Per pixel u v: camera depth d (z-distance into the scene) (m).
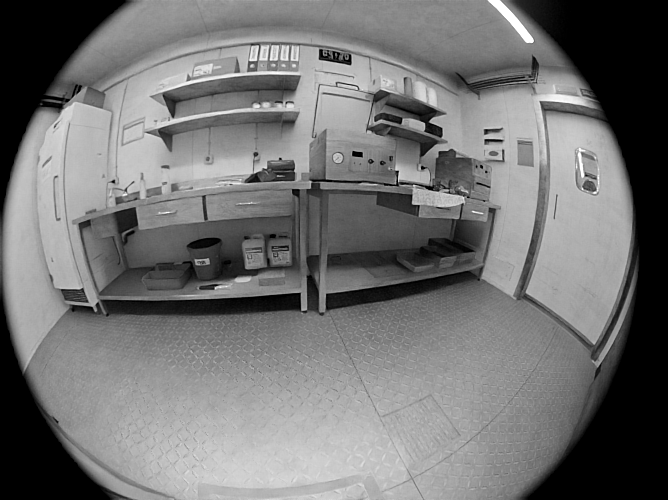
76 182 0.629
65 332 0.557
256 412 0.664
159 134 0.988
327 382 0.852
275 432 0.581
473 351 0.917
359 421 0.639
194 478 0.277
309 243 1.889
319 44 1.110
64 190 0.500
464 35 0.587
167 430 0.441
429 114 1.487
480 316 1.230
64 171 0.443
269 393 0.772
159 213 0.857
